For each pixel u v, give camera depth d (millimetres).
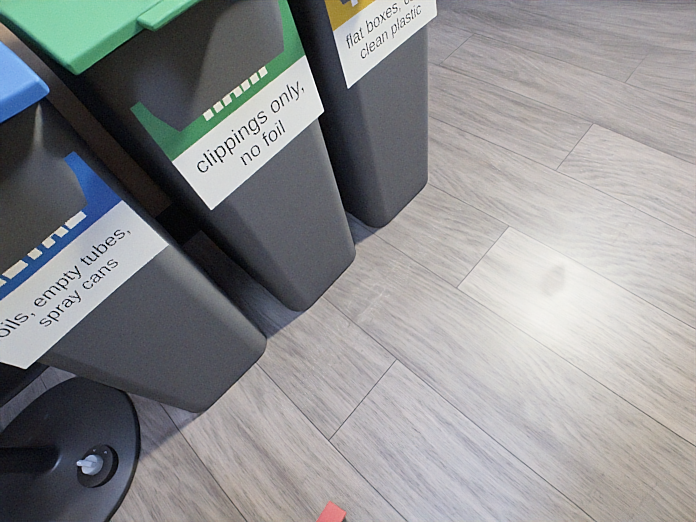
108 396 779
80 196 371
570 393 644
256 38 419
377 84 608
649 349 652
